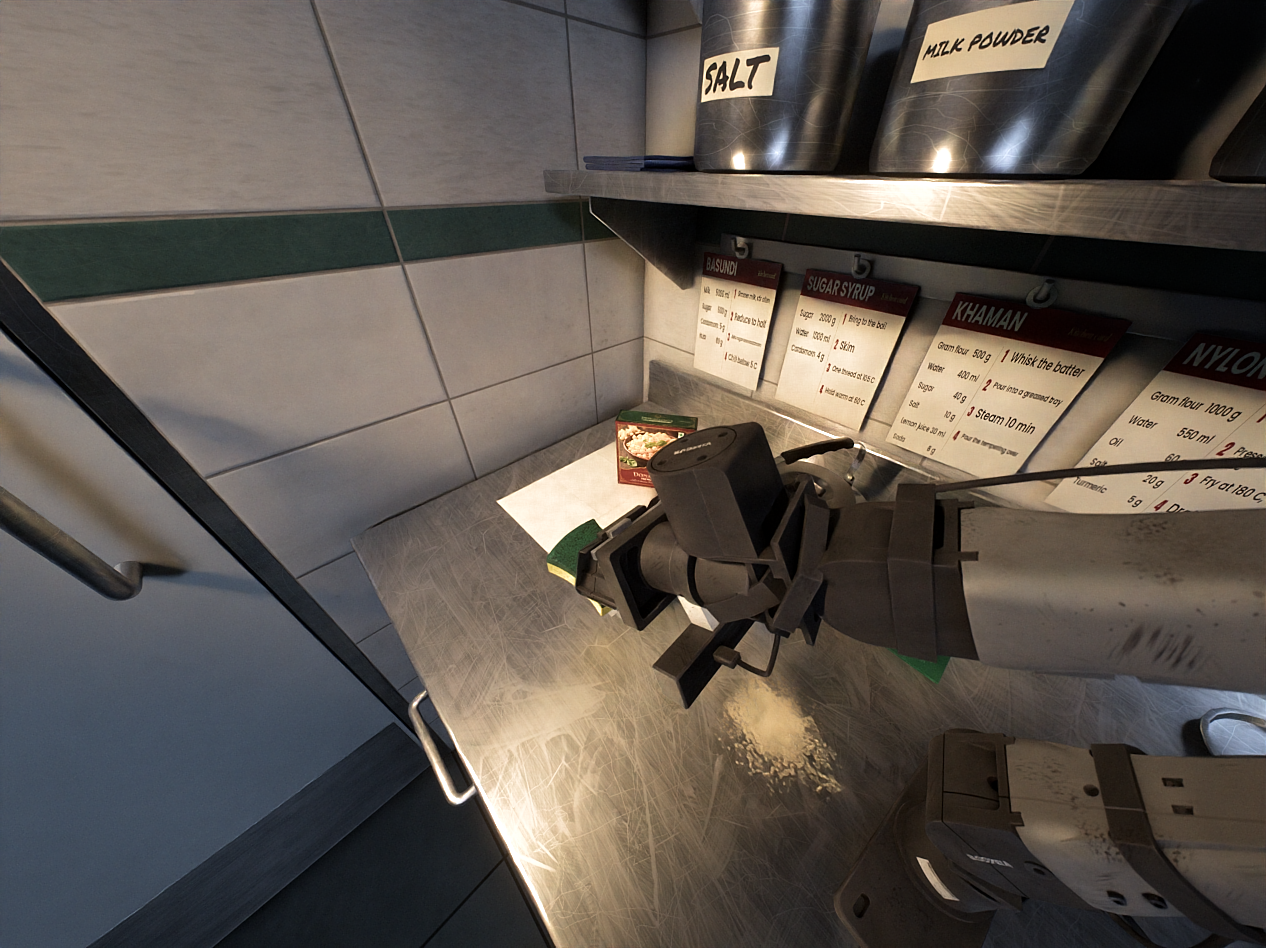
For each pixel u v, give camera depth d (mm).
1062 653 147
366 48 408
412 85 444
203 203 379
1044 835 204
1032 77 241
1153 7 221
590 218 667
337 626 680
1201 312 351
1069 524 156
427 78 450
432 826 969
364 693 792
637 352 895
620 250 738
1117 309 384
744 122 352
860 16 314
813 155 362
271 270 431
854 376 579
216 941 811
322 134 413
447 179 504
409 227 499
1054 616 141
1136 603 128
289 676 663
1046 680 432
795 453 458
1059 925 292
